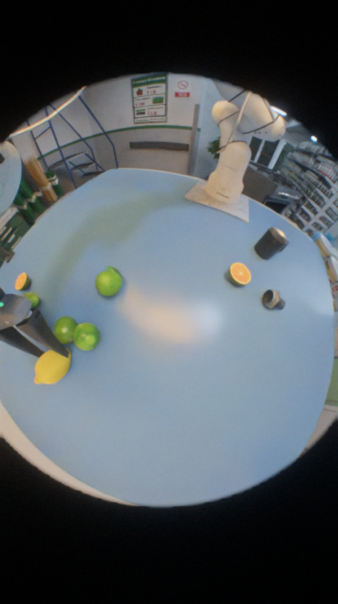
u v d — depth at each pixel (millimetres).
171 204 401
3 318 83
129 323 244
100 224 360
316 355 192
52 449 99
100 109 600
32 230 384
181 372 209
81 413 163
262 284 281
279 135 104
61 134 665
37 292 266
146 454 132
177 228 348
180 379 203
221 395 187
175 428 161
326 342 201
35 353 158
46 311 247
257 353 216
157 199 415
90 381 195
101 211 391
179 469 111
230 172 300
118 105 567
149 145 1108
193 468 110
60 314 246
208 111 634
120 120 796
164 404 184
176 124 763
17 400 140
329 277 655
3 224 525
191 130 787
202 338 233
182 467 114
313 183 840
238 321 245
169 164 1323
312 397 141
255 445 120
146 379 203
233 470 91
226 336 234
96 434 146
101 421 161
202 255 310
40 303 254
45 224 389
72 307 254
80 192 483
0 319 82
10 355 189
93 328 204
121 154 1346
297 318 242
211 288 275
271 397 171
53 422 140
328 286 286
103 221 365
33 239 356
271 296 251
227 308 257
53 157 851
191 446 141
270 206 1279
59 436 125
